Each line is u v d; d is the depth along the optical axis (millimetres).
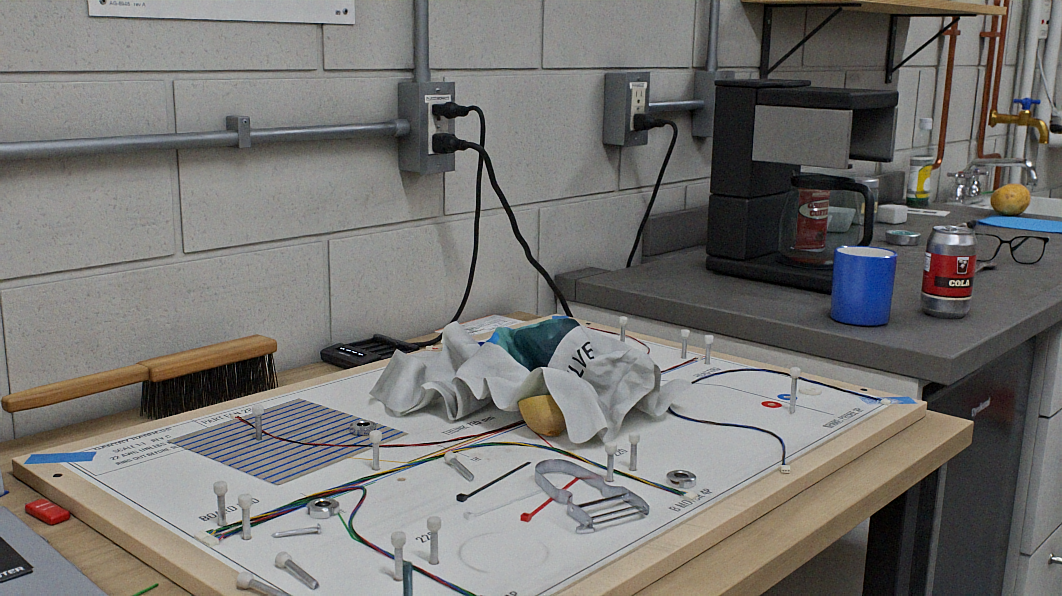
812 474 985
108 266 1133
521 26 1537
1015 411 1681
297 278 1317
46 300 1086
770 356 1450
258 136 1211
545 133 1618
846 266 1395
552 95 1615
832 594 1445
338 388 1186
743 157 1637
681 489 932
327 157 1319
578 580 771
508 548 817
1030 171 2713
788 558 871
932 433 1131
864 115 1659
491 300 1590
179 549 807
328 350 1338
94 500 889
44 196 1067
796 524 909
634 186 1811
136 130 1127
